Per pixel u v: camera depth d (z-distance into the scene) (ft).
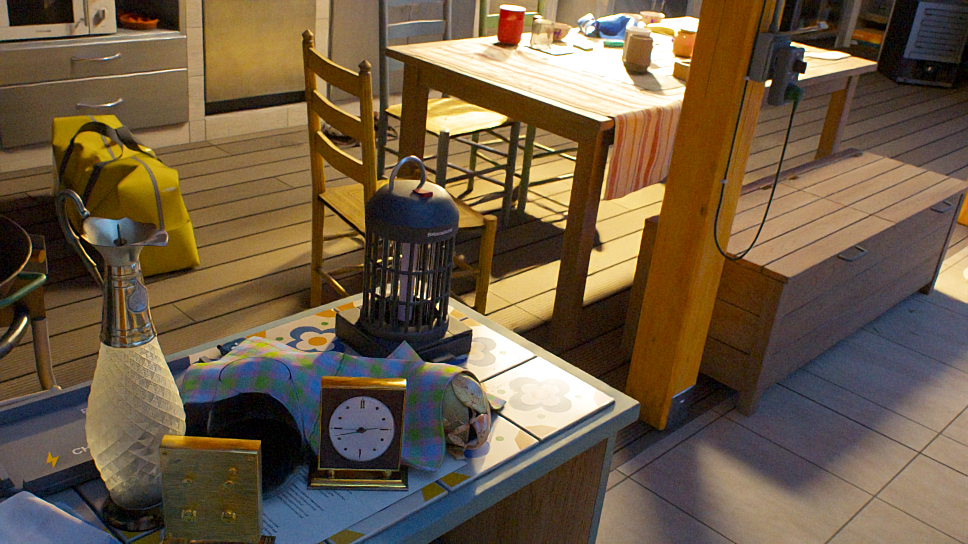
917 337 10.615
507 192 12.042
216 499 2.599
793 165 16.203
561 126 8.839
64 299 9.349
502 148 15.331
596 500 3.899
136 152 10.877
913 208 10.086
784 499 7.643
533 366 3.855
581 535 4.006
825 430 8.649
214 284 9.974
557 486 4.036
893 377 9.705
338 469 3.008
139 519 2.753
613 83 9.559
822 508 7.589
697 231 7.541
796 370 9.621
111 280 2.464
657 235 7.826
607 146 8.678
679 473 7.811
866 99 21.577
